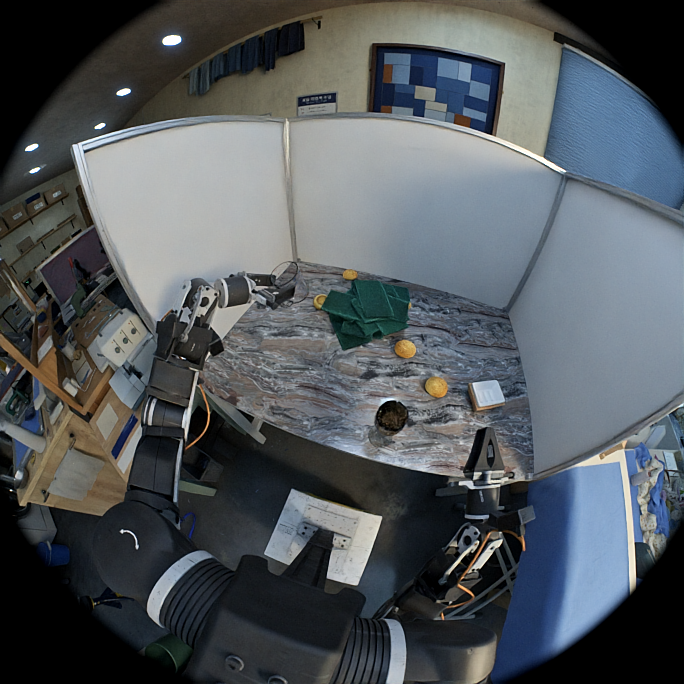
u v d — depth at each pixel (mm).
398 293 931
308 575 178
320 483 1079
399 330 778
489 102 609
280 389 648
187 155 349
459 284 977
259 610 56
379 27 390
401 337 814
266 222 830
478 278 915
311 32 458
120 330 495
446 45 396
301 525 578
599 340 322
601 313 322
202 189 461
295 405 615
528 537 324
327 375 692
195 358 305
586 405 323
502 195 612
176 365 268
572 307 460
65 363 542
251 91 875
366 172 744
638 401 154
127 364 596
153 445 193
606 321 300
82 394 469
